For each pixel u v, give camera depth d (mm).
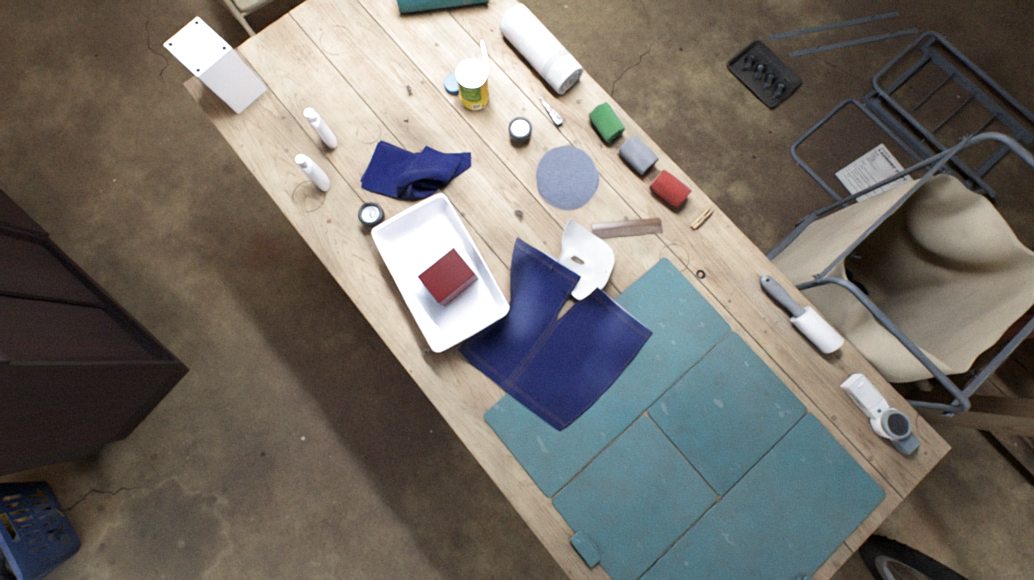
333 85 1185
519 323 1066
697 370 1046
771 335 1067
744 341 1060
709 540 977
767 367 1049
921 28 2172
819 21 2176
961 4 2199
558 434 1017
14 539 1626
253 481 1760
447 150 1152
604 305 1062
